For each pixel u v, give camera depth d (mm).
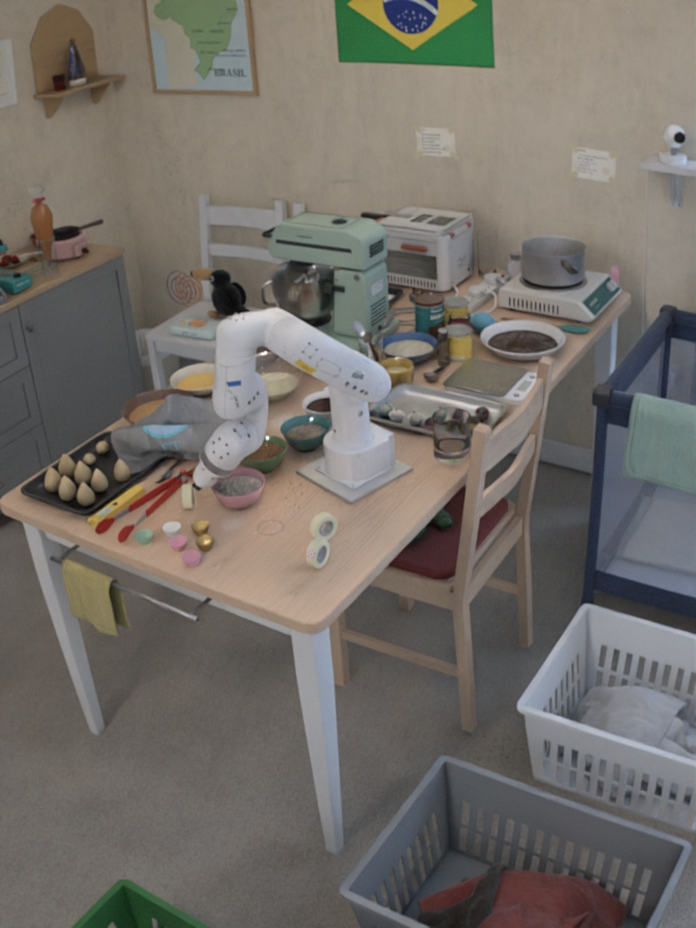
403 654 2528
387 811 2315
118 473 2230
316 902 2094
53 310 3415
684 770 2048
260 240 3916
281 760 2485
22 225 3739
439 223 3081
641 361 2790
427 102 3235
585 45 2840
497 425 2362
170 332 3779
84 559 3312
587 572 2799
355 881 1841
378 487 2148
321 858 2203
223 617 3005
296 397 2558
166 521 2101
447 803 2142
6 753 2537
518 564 2664
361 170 3508
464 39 3046
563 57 2899
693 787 2063
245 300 3857
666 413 2416
